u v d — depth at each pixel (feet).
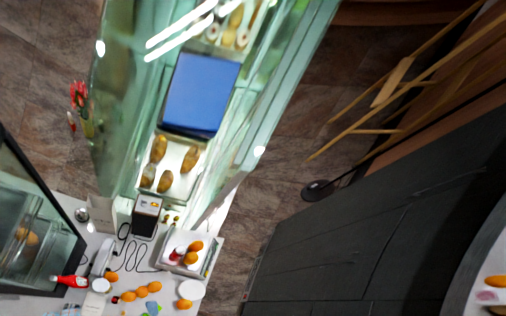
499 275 2.629
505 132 3.281
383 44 6.910
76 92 5.570
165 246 2.267
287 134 6.637
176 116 1.556
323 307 3.650
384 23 6.929
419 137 5.699
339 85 6.800
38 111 6.420
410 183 3.679
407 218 3.412
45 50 6.612
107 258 2.289
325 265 3.975
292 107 6.725
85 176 6.257
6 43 6.565
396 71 5.608
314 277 4.037
